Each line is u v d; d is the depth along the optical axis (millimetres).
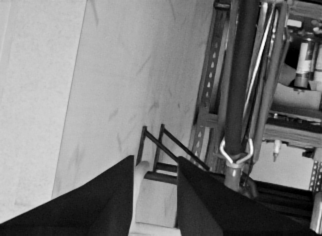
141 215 2474
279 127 3332
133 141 2112
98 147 1720
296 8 3323
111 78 1721
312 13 3314
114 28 1663
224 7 2600
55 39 1425
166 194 2967
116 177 248
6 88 1436
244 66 1584
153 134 2416
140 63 2010
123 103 1895
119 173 253
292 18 3356
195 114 3420
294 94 7228
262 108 1973
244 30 1555
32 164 1431
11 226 202
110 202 228
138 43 1939
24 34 1432
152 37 2106
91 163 1683
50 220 207
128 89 1922
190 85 3072
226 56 1957
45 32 1427
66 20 1423
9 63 1435
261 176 7266
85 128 1577
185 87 2940
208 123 3368
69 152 1490
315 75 4262
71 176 1537
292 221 210
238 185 2037
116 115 1842
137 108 2082
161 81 2381
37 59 1429
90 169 1683
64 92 1423
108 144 1814
